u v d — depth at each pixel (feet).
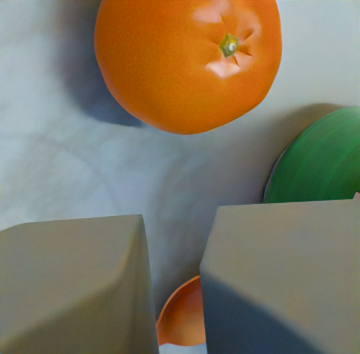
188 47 0.867
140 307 0.285
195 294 1.081
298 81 1.088
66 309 0.216
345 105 1.129
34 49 0.926
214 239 0.267
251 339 0.213
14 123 0.933
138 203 1.022
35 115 0.942
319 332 0.186
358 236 0.259
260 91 0.925
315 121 1.065
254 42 0.900
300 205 0.305
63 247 0.273
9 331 0.201
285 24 1.062
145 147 1.011
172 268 1.062
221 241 0.264
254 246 0.256
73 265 0.252
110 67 0.894
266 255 0.245
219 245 0.259
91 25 0.949
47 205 0.970
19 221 0.959
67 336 0.217
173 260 1.060
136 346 0.264
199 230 1.068
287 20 1.062
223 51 0.887
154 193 1.029
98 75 0.965
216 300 0.229
